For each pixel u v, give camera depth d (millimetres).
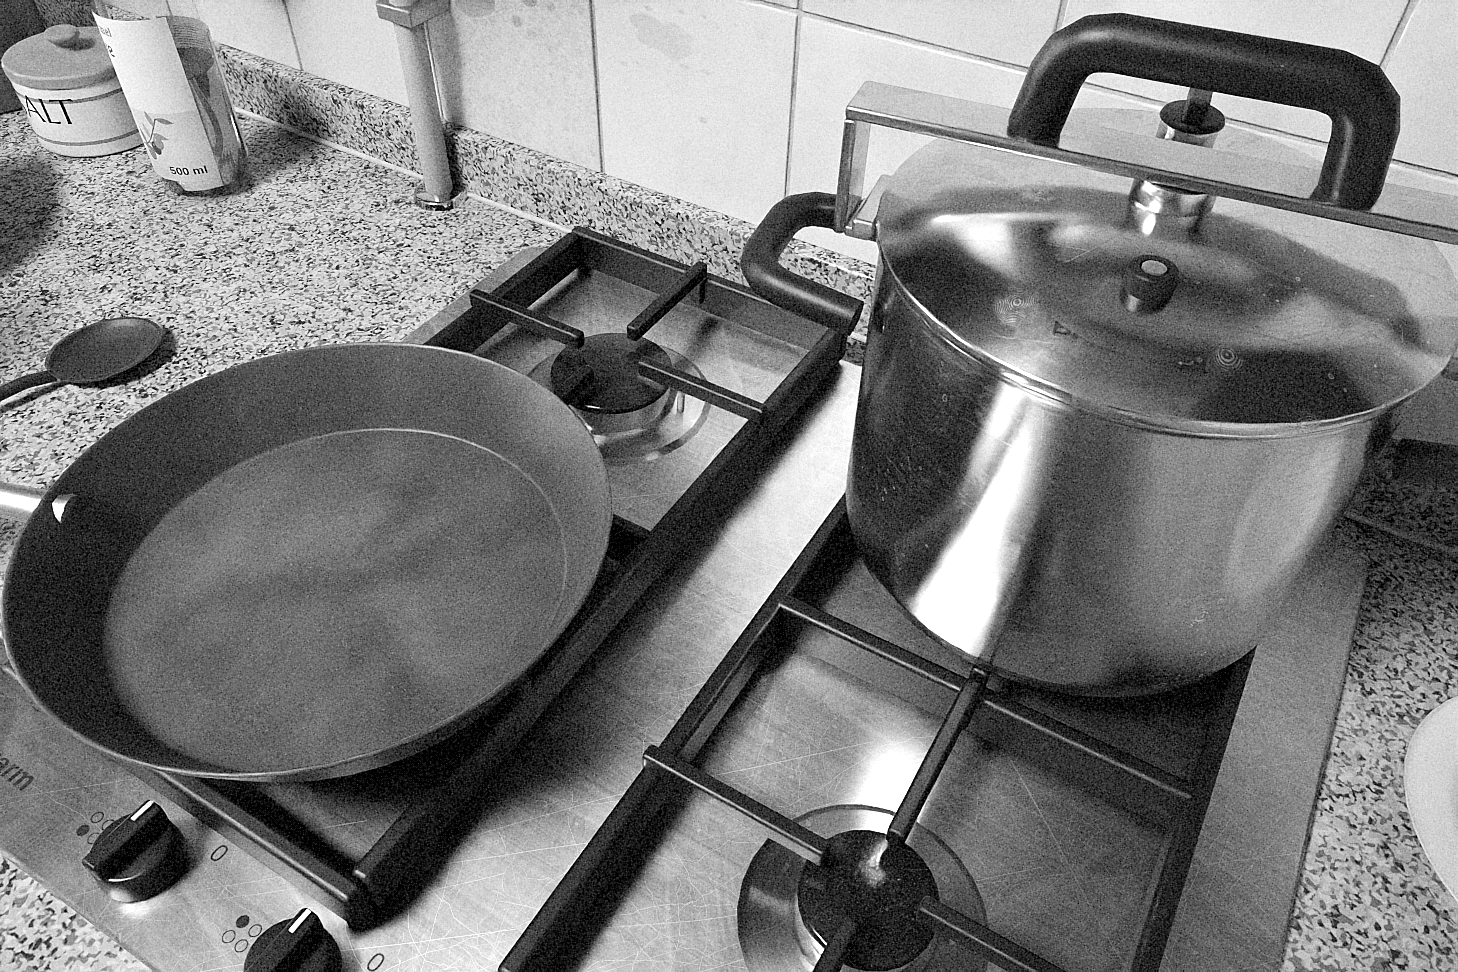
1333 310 386
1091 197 426
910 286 413
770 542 606
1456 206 395
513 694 492
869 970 422
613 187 785
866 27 626
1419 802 487
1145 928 427
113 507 524
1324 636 569
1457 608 592
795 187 716
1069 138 425
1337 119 381
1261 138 477
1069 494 404
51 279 774
